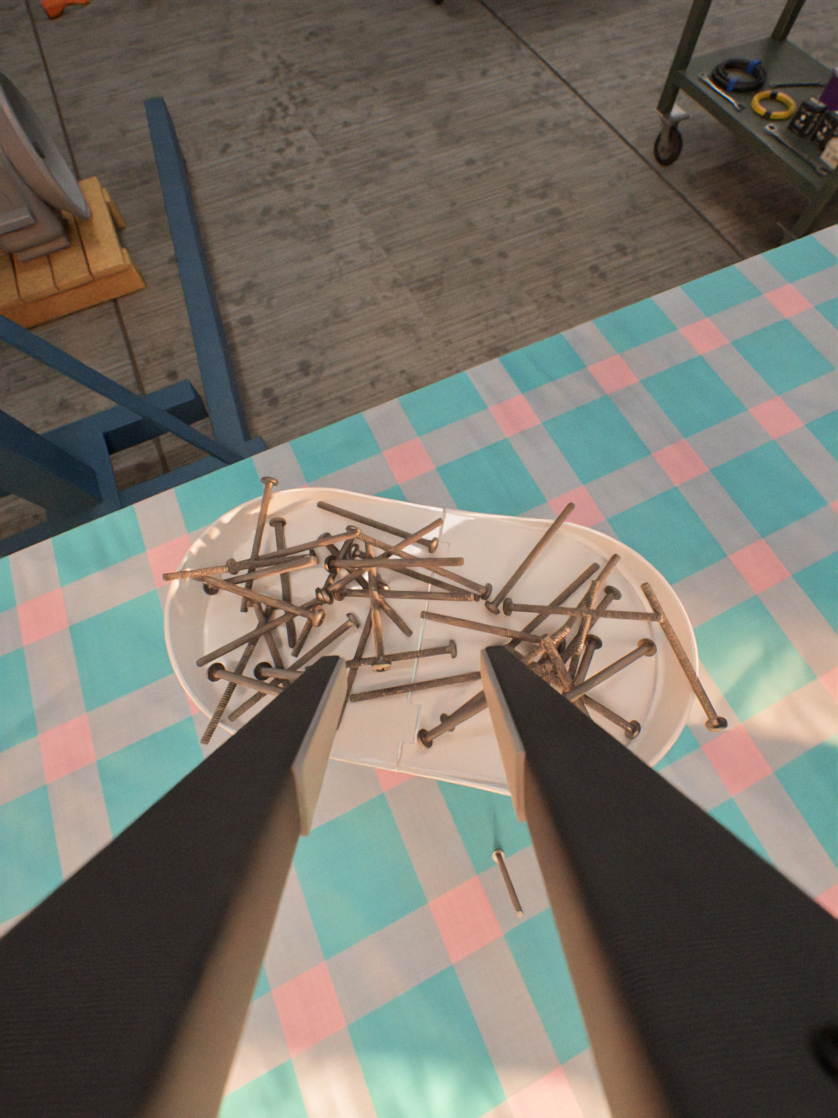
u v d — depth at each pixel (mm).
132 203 1531
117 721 276
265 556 179
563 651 165
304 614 161
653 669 169
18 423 760
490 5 1947
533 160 1578
